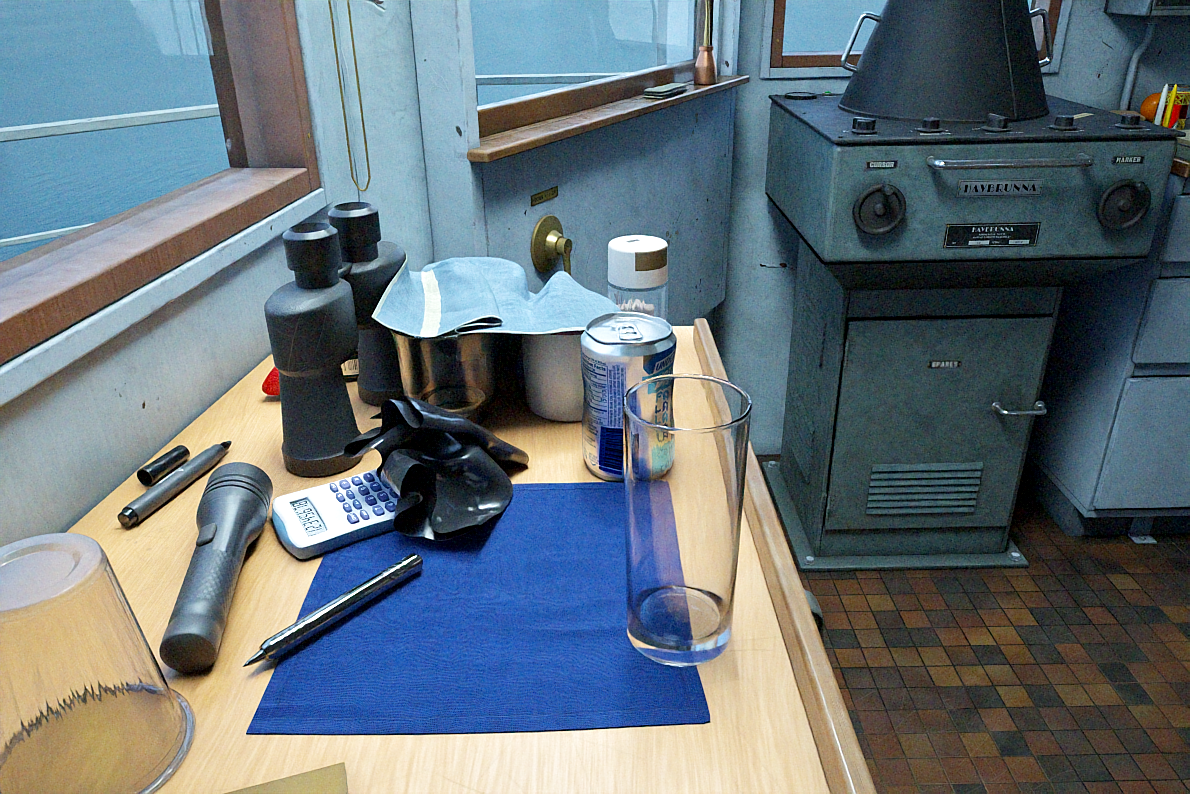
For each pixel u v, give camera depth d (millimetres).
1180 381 1877
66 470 627
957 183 1565
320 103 1005
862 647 1795
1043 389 2223
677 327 952
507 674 488
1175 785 1484
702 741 445
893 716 1630
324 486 645
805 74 2058
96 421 656
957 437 1903
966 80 1645
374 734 452
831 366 1874
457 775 429
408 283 759
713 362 803
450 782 425
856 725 1613
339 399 675
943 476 1939
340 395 676
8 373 559
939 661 1756
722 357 2376
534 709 465
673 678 483
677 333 937
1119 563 2029
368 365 780
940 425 1890
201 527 574
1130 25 2027
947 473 1938
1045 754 1547
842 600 1928
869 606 1909
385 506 619
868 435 1899
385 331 767
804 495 2132
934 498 1963
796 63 2050
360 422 765
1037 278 1723
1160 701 1652
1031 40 1692
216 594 514
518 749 442
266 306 640
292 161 967
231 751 444
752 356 2375
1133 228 1603
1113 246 1617
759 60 2052
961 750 1558
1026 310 1792
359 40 1076
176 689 483
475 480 631
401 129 1170
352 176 1000
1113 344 1923
